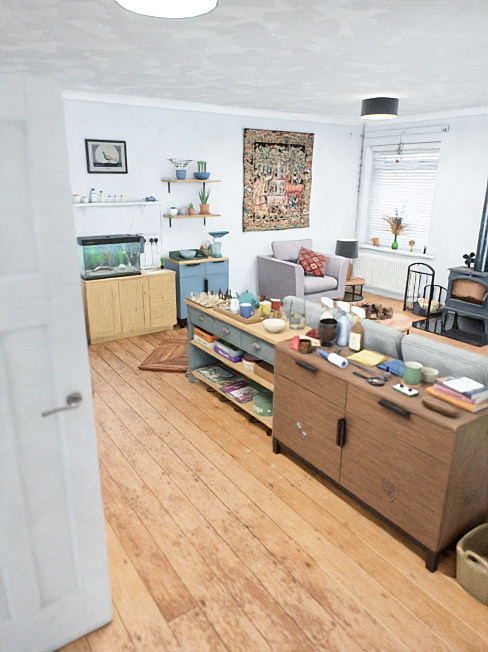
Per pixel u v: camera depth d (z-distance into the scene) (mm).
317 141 6563
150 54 3273
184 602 2005
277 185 6335
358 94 4775
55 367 1518
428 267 5979
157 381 4157
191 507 2578
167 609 1972
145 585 2087
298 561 2223
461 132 5795
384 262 6976
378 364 2576
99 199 5091
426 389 2231
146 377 4238
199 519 2489
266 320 3135
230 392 3635
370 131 6907
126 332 5198
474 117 5636
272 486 2759
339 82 4181
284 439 2958
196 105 5412
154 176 5371
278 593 2052
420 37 2832
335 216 7119
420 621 1929
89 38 2907
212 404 3745
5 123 1279
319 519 2496
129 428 3379
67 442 1604
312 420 2695
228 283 5815
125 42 2985
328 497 2669
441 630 1892
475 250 5889
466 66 3557
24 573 1639
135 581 2106
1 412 1456
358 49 3104
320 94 4790
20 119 1287
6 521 1554
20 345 1449
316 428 2677
